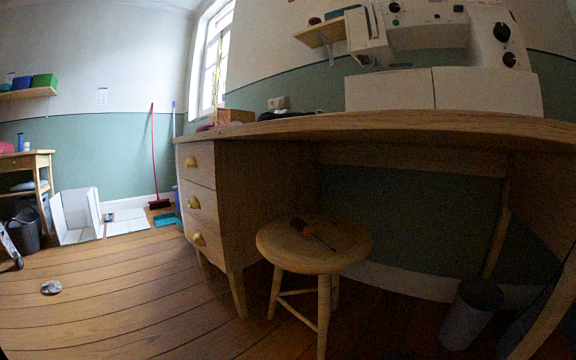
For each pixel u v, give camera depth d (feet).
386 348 1.436
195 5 5.937
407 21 0.878
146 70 5.644
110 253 2.802
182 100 7.172
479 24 0.541
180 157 2.312
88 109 4.056
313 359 1.439
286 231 1.773
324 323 1.374
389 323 1.828
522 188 0.958
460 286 1.438
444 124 0.529
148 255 3.175
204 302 2.256
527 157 0.885
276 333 1.843
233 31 4.619
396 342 1.485
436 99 0.791
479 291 1.311
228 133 1.344
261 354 1.498
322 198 3.277
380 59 1.229
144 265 2.802
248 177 1.977
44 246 1.750
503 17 0.419
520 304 0.950
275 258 1.315
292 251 1.406
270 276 3.092
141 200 6.082
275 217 2.344
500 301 0.900
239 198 1.903
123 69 4.861
